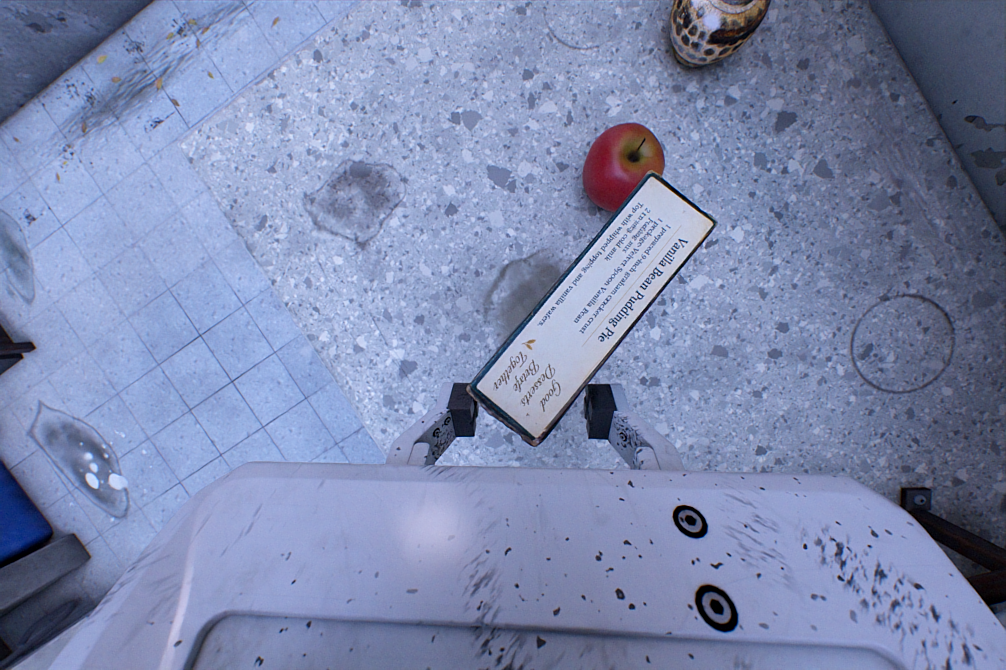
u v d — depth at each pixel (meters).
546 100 0.297
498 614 0.073
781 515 0.087
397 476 0.101
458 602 0.075
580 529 0.086
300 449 1.239
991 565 0.251
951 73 0.269
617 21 0.290
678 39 0.261
